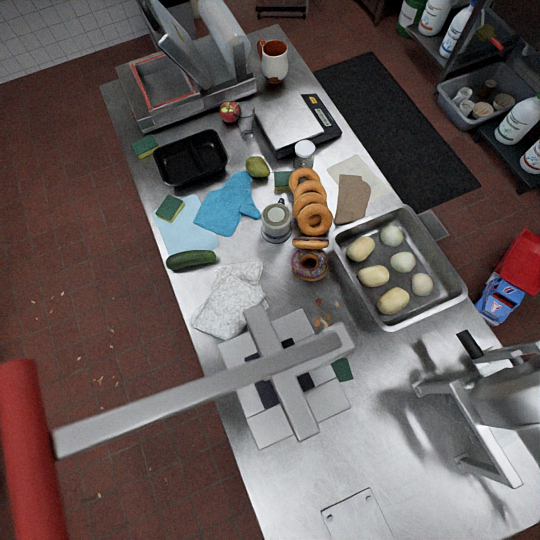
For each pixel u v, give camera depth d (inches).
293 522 31.06
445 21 92.01
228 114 45.96
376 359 35.62
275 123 44.20
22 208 87.89
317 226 39.99
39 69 105.16
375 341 36.27
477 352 29.85
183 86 49.20
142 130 46.80
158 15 38.78
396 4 102.14
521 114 74.69
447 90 90.21
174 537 61.30
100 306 77.40
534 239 70.90
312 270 36.76
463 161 85.49
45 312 77.63
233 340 30.59
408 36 100.53
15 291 79.86
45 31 97.25
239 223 42.13
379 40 101.83
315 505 31.43
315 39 103.47
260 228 41.73
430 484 31.50
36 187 89.97
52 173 91.28
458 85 90.28
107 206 86.67
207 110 48.81
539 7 62.90
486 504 30.73
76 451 10.74
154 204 43.78
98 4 96.64
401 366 35.25
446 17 86.72
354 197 42.30
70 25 98.37
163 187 44.61
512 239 77.54
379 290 38.15
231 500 62.80
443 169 84.49
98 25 101.15
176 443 66.65
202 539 60.96
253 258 40.39
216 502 62.83
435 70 96.49
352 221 40.94
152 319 75.66
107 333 75.11
